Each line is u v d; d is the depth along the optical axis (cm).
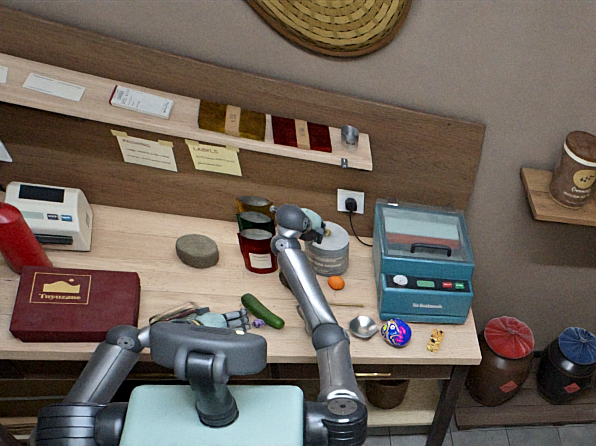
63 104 142.2
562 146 196.5
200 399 103.9
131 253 173.4
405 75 165.6
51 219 160.0
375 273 193.9
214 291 174.8
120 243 174.2
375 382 223.3
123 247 173.7
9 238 149.5
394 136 177.8
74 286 156.0
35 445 108.0
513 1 156.1
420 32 157.3
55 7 141.1
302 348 173.0
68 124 159.5
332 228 188.1
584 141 182.7
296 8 144.1
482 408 276.0
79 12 142.3
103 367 136.2
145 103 150.0
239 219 176.9
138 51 148.0
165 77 153.4
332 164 181.5
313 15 145.7
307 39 151.0
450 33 159.1
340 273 193.5
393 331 178.1
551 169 203.5
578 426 298.5
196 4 143.9
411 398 248.8
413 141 180.5
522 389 291.0
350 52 155.6
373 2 145.7
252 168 177.7
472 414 272.0
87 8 141.9
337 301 187.5
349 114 169.4
